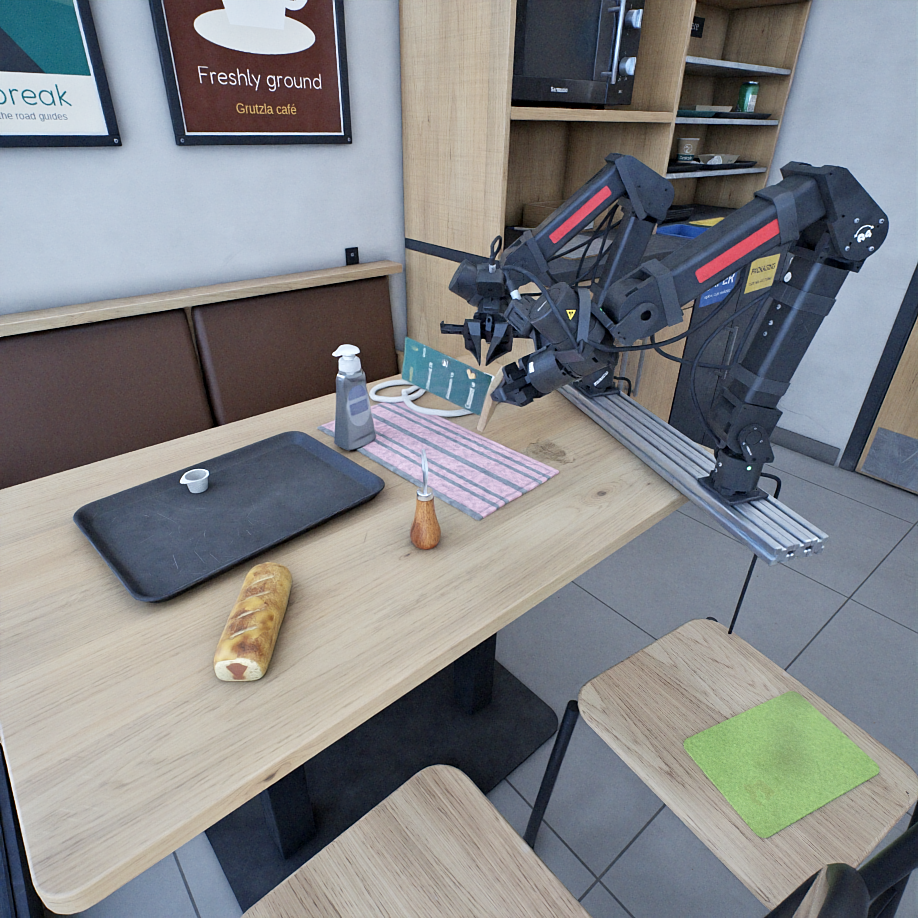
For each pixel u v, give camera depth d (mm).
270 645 617
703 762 834
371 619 681
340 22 1376
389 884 698
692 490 904
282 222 1490
